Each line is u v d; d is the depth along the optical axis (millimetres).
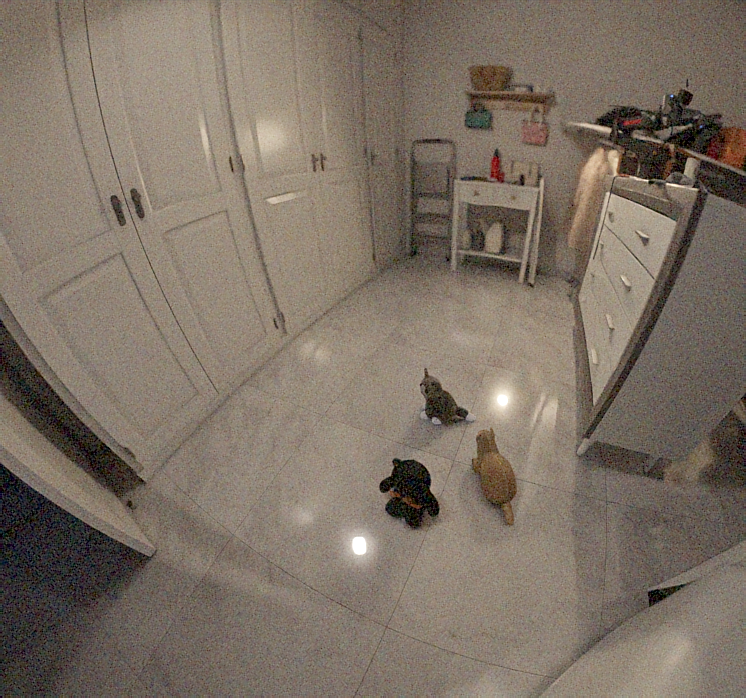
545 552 759
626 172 964
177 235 797
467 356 1514
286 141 1091
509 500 846
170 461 954
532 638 569
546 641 557
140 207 620
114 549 620
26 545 467
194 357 1016
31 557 445
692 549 676
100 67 273
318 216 1513
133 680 330
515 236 2387
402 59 1622
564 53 1253
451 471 999
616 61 1147
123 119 431
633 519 804
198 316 996
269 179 1105
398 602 662
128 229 611
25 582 362
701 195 365
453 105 1804
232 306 1152
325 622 604
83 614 406
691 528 734
